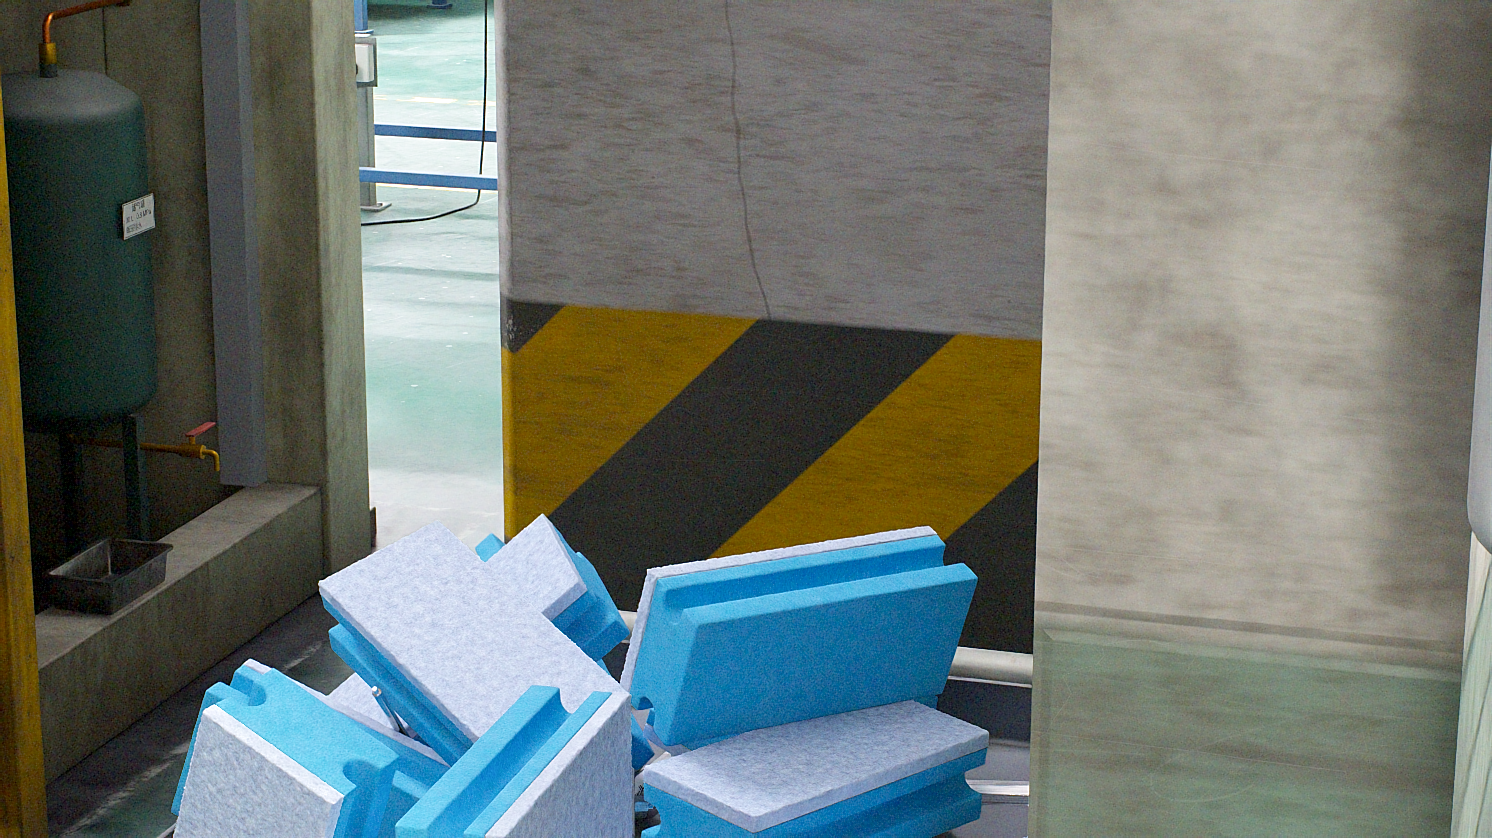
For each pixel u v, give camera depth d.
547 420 2.132
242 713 1.247
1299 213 0.817
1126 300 0.837
